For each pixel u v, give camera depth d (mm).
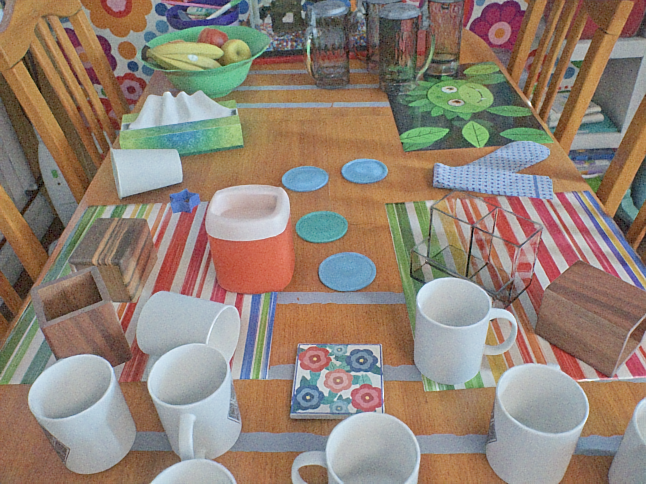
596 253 844
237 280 782
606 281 679
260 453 614
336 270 838
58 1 1273
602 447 599
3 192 998
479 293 661
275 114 1271
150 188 1022
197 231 937
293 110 1282
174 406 550
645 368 676
